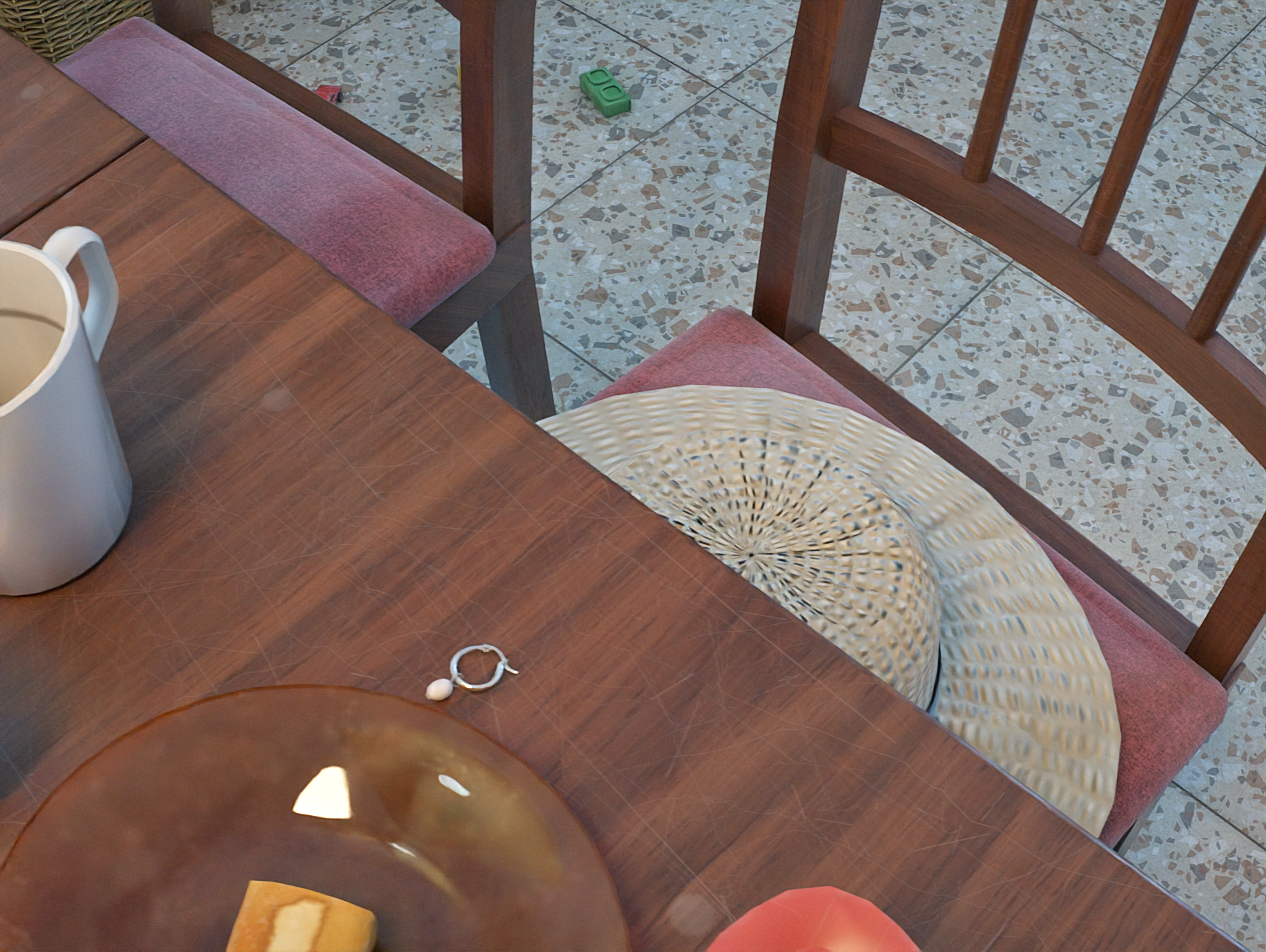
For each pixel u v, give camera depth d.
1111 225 0.819
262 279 0.619
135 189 0.651
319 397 0.584
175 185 0.652
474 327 1.620
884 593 0.727
